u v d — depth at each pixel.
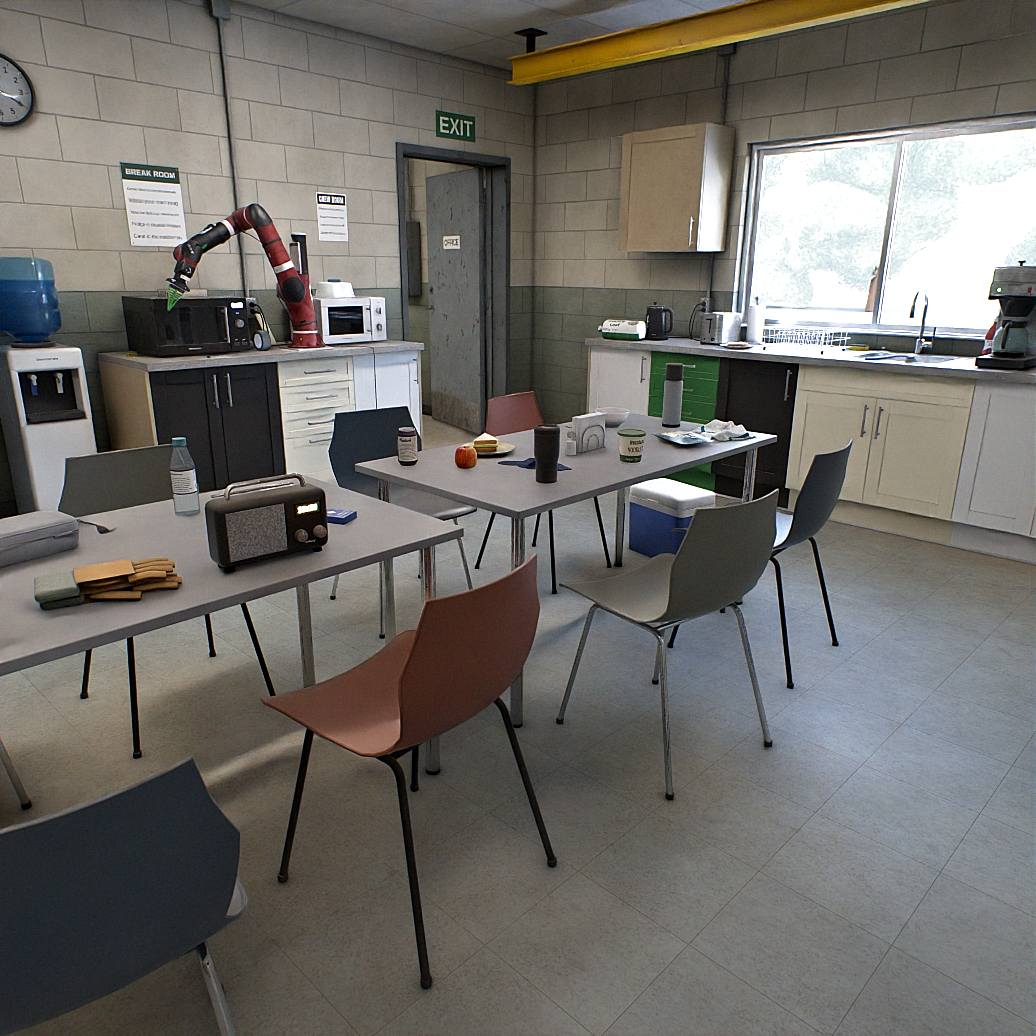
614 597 2.344
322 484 2.482
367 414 3.360
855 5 3.651
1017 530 3.924
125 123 4.157
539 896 1.854
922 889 1.892
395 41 5.132
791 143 4.916
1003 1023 1.568
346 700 1.790
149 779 0.946
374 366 4.803
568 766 2.330
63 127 3.970
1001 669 2.926
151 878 0.995
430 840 2.029
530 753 2.391
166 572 1.680
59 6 3.863
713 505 3.896
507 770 2.310
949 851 2.015
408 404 5.114
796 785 2.258
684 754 2.393
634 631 3.194
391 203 5.380
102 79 4.046
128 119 4.163
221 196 4.574
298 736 2.469
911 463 4.202
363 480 3.367
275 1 4.396
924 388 4.084
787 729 2.529
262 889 1.871
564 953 1.703
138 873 0.981
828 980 1.650
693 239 5.060
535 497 2.362
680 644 3.088
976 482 4.010
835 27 4.560
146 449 2.639
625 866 1.948
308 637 2.652
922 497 4.200
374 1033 1.528
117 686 2.756
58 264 4.073
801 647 3.074
